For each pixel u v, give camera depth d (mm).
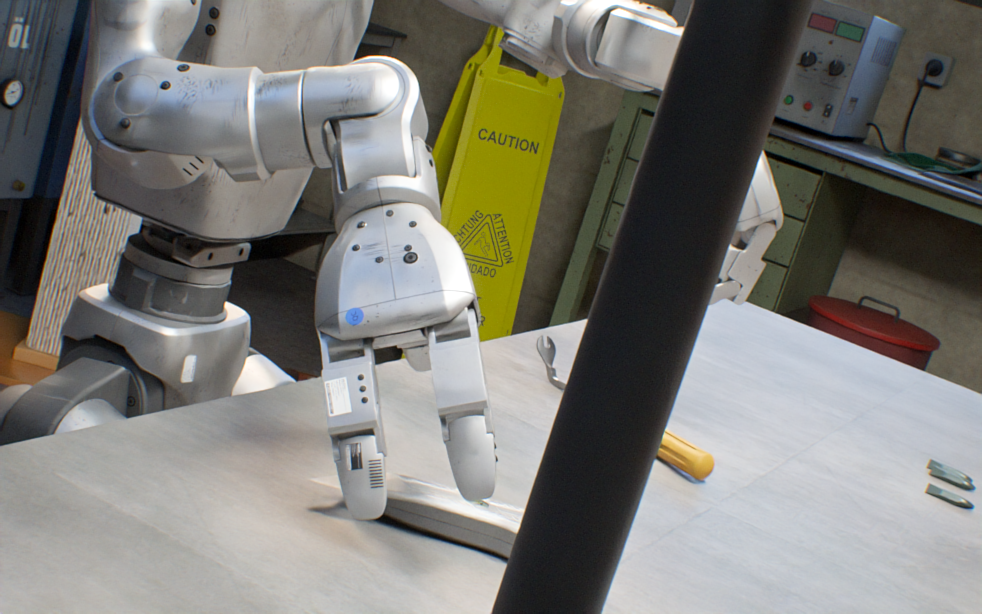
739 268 1072
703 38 230
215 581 694
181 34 948
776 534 997
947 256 3778
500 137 3834
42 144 3435
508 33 1180
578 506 245
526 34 1161
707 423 1212
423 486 828
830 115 3458
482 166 3828
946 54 3745
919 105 3783
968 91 3728
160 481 784
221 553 724
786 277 3379
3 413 1087
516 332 4336
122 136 888
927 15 3760
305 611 692
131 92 891
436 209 851
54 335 3114
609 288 241
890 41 3623
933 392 1601
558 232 4255
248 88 881
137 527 724
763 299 3405
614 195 3551
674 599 837
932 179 3278
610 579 252
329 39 1118
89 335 1149
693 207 233
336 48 1137
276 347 3779
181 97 885
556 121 3885
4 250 3470
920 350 3373
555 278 4269
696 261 236
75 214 3055
